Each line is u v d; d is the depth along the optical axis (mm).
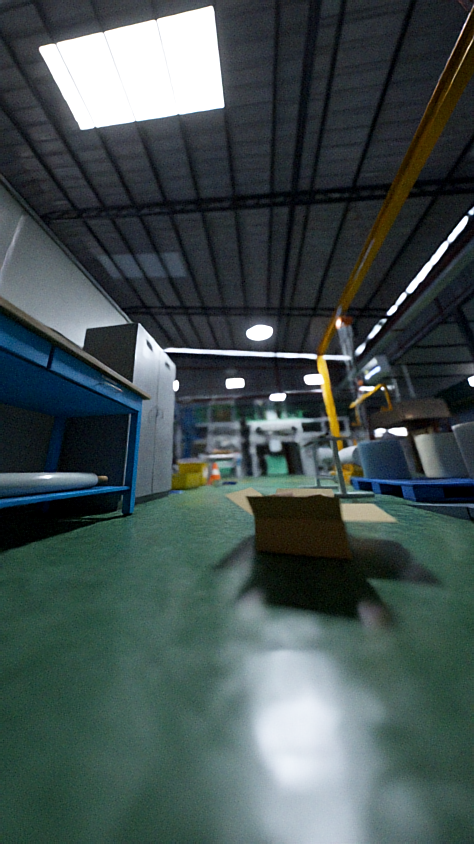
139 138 5144
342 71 3964
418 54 3706
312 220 6335
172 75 4226
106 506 1386
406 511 1145
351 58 3818
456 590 414
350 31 3590
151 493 1771
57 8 3727
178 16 3654
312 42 3465
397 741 189
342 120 4488
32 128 5211
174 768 175
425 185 5151
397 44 3617
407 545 654
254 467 7552
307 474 7249
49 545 733
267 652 284
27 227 1563
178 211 6058
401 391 12316
